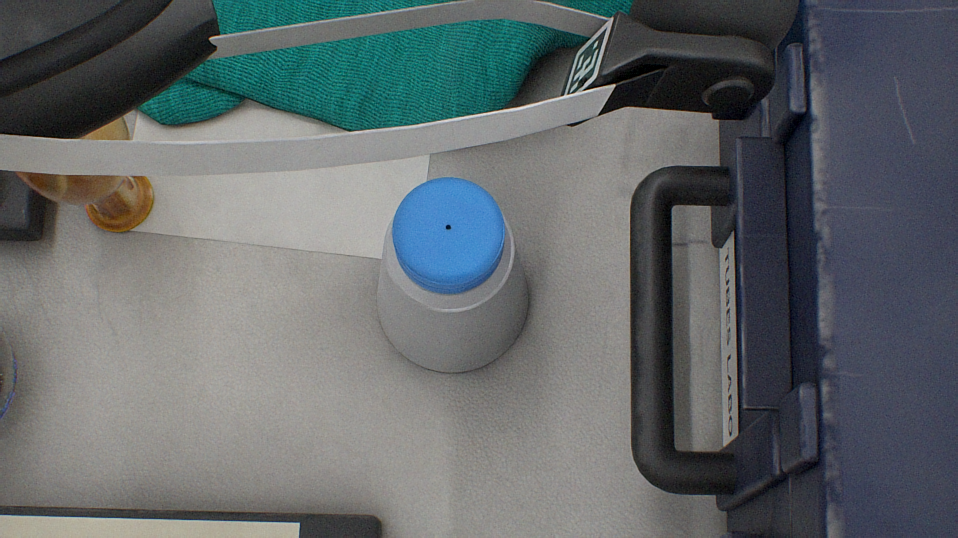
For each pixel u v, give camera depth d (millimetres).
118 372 583
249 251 596
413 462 573
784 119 444
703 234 597
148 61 287
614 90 317
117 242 597
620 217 599
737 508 538
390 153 305
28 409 579
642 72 322
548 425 577
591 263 594
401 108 602
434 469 573
